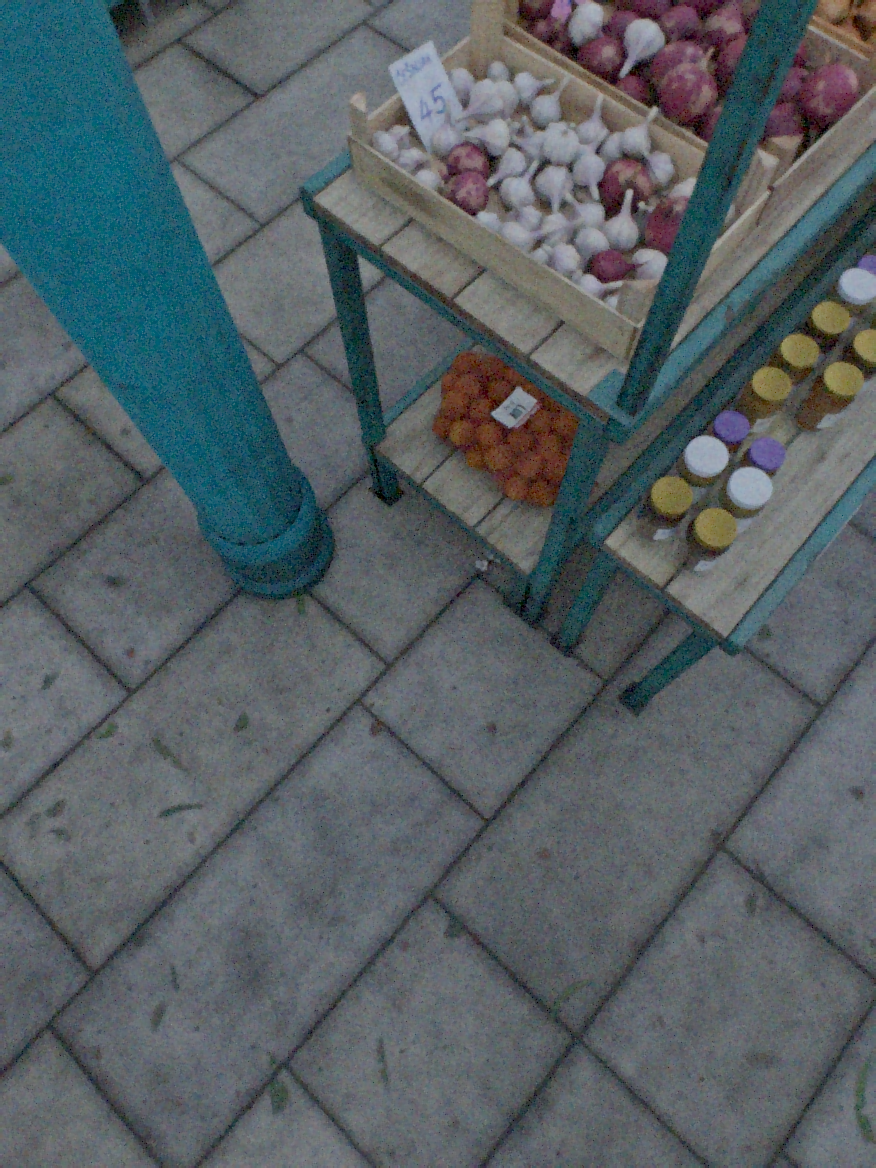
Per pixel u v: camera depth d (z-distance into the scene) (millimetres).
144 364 1025
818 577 1871
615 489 1671
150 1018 1551
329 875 1643
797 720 1749
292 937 1601
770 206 1043
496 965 1579
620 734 1742
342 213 1082
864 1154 1460
